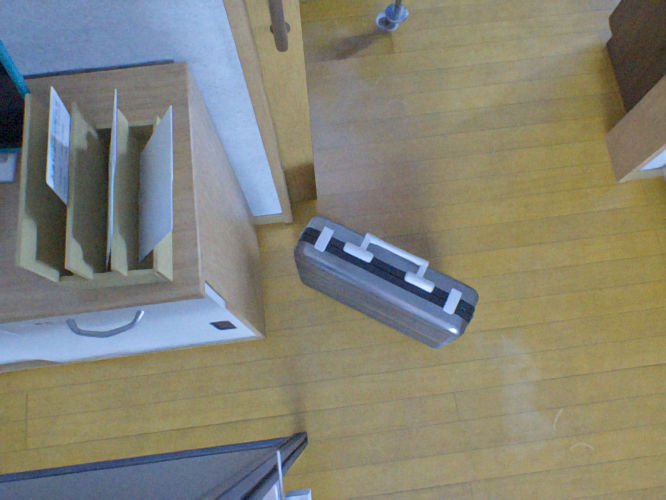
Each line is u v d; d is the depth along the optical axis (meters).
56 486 0.477
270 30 0.887
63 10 0.730
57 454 1.451
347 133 1.700
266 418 1.478
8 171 0.791
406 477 1.440
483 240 1.611
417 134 1.700
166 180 0.669
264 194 1.423
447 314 1.226
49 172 0.615
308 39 1.788
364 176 1.663
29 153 0.664
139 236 0.761
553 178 1.664
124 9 0.742
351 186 1.654
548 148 1.690
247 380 1.503
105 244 0.759
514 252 1.602
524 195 1.649
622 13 1.670
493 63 1.768
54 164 0.633
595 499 1.428
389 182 1.658
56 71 0.848
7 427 1.469
